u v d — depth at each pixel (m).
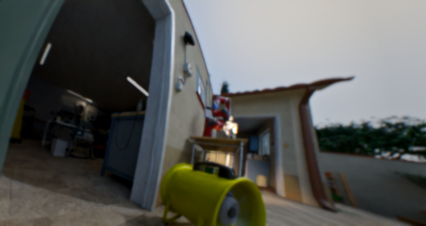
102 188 1.134
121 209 0.794
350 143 4.301
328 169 3.382
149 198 0.860
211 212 0.410
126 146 1.424
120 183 1.418
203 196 0.481
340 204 2.884
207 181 0.527
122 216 0.706
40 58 3.331
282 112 2.249
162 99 0.997
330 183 3.264
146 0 1.072
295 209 1.310
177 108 1.135
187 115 1.384
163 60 1.066
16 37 0.166
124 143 1.461
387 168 3.044
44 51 2.981
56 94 5.313
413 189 2.901
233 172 0.482
